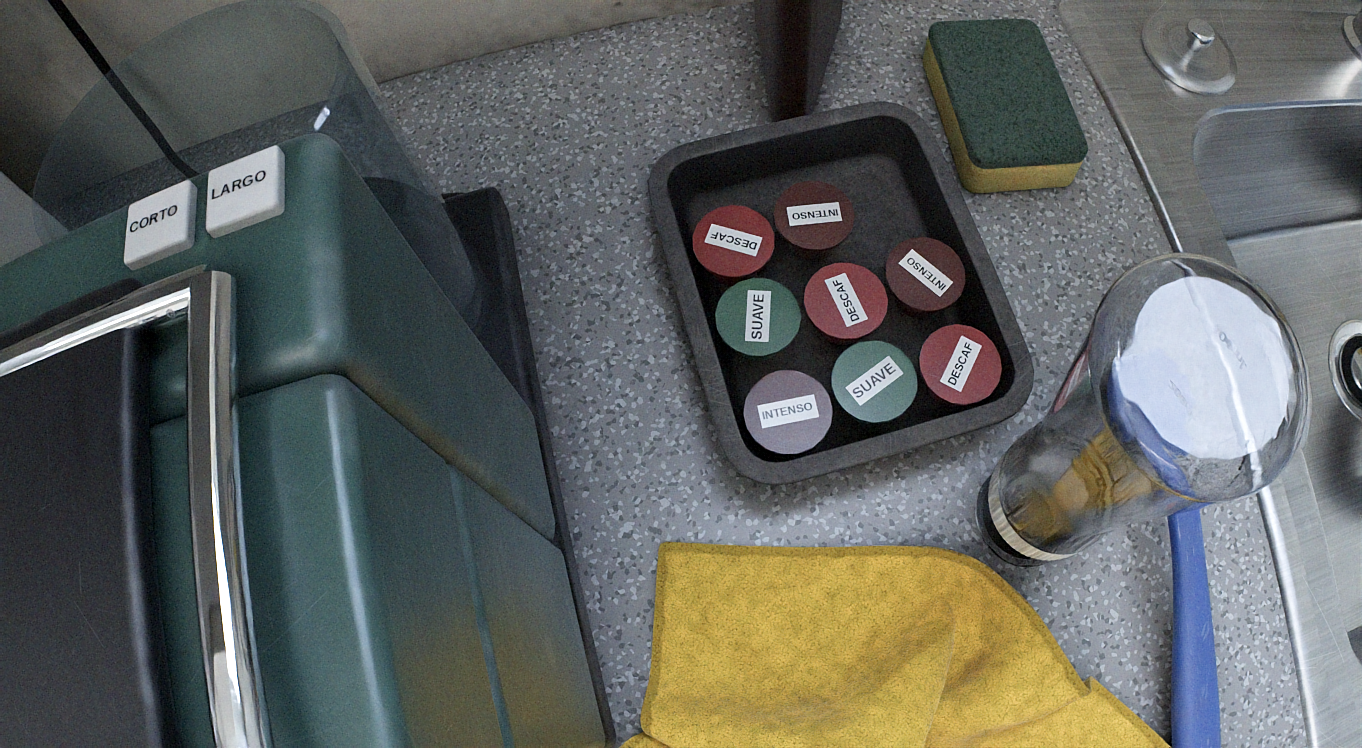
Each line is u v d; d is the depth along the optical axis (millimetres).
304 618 147
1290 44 464
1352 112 458
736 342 389
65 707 132
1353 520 525
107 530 143
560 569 341
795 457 395
